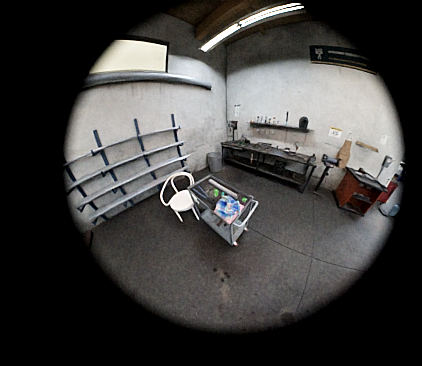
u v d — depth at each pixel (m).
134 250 0.623
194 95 2.038
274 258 0.831
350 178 1.196
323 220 1.173
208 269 0.724
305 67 1.191
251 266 0.773
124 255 0.467
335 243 0.707
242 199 0.930
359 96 0.667
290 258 0.779
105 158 0.780
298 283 0.443
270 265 0.753
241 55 1.889
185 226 1.272
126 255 0.486
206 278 0.614
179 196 1.368
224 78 2.560
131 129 1.144
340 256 0.488
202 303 0.323
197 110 2.298
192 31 0.929
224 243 1.081
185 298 0.333
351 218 0.935
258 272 0.691
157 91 1.285
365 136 0.872
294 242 0.980
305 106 1.673
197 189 1.071
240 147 2.652
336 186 1.717
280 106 2.071
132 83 0.796
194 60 1.523
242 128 3.124
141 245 0.747
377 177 0.745
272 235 1.157
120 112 0.847
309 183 2.285
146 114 1.304
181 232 1.160
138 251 0.643
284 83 1.717
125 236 0.734
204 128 2.714
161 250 0.808
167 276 0.513
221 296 0.428
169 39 0.756
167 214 1.424
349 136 1.186
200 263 0.783
